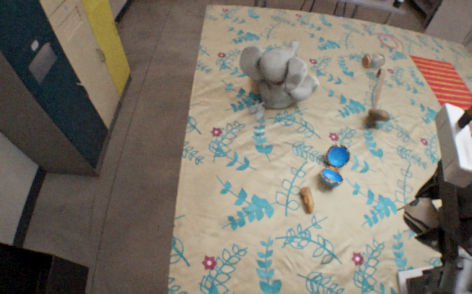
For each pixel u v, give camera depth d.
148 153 1.648
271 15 1.096
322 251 0.550
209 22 1.032
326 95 0.826
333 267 0.530
